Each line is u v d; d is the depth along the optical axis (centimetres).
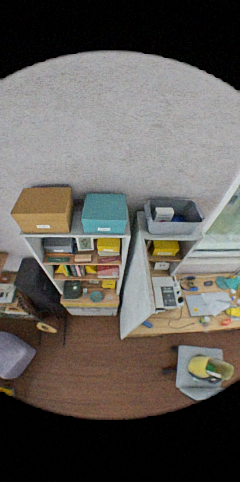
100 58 46.5
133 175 86.7
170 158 78.8
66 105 60.0
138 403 160.3
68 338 206.1
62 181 89.4
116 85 54.6
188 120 64.2
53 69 48.9
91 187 92.8
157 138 71.1
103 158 79.0
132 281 119.4
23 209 77.2
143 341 205.7
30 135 69.0
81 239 115.3
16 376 161.7
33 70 48.1
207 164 80.7
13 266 173.4
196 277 184.6
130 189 94.0
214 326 151.2
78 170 84.2
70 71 50.0
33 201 80.9
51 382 172.8
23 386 166.5
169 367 186.0
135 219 109.3
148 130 68.3
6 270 182.0
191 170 83.9
